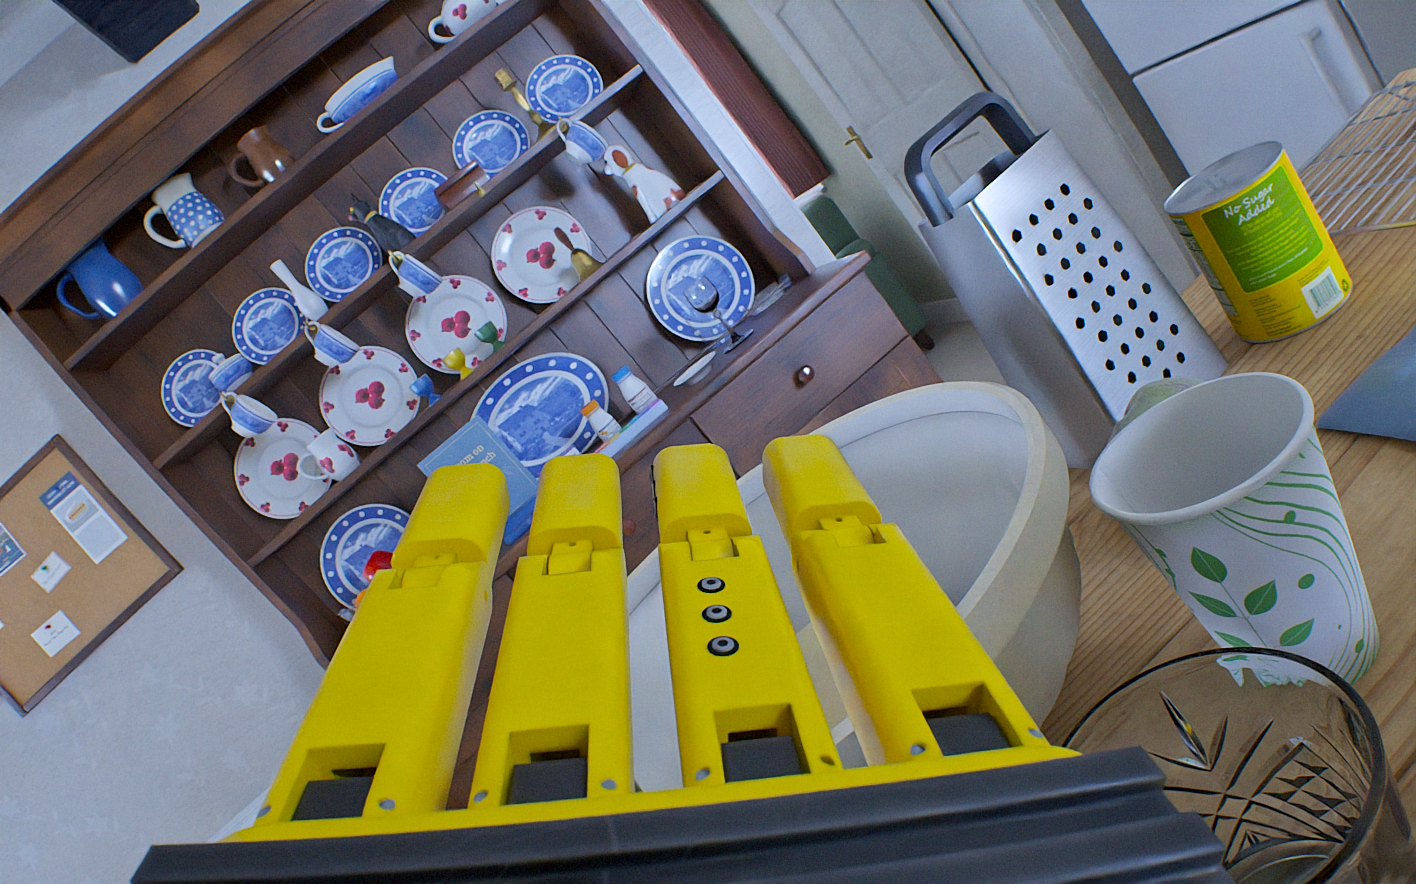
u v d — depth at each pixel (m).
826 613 0.101
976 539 0.422
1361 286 0.460
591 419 1.741
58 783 1.804
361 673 0.089
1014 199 0.456
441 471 0.140
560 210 1.842
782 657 0.088
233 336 1.734
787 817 0.054
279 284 1.760
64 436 1.728
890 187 3.257
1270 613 0.266
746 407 1.573
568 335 1.903
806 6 2.818
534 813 0.061
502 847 0.053
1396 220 0.485
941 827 0.054
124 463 1.763
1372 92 1.524
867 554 0.107
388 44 1.746
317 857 0.053
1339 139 0.635
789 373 1.583
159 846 0.053
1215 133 1.946
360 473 1.684
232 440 1.777
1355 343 0.424
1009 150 0.504
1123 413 0.473
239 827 1.811
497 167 1.795
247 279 1.745
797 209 2.014
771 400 1.582
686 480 0.132
